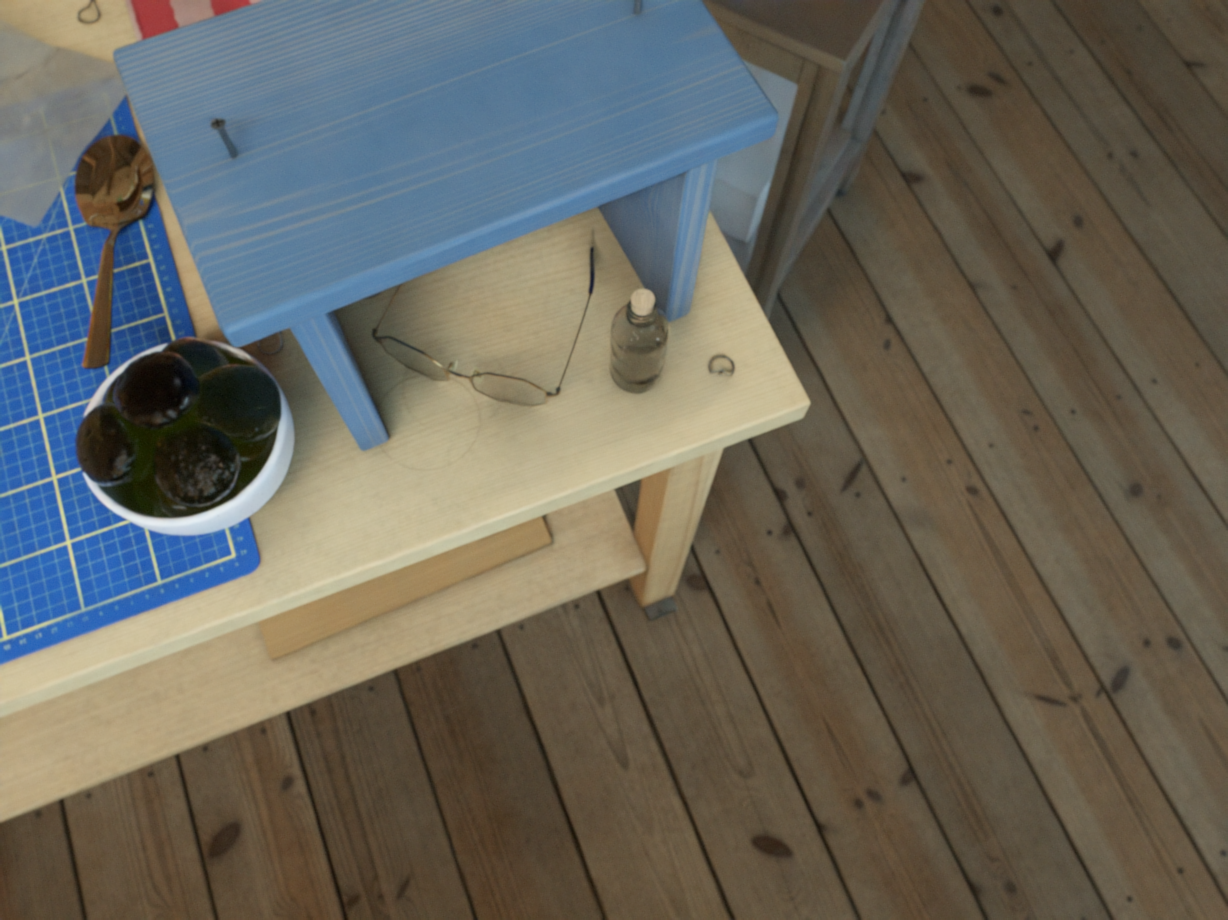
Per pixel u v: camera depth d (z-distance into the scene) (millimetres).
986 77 1667
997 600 1334
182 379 580
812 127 1011
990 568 1351
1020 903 1196
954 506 1383
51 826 1202
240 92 530
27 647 624
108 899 1173
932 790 1242
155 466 587
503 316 723
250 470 642
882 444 1414
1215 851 1224
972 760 1257
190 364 610
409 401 696
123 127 773
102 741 1049
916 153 1605
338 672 1082
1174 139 1628
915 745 1261
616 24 553
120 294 718
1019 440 1422
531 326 720
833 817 1227
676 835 1215
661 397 702
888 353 1469
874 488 1389
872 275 1518
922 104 1643
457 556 1121
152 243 735
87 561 645
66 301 715
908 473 1399
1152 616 1331
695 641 1304
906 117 1632
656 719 1265
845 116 1415
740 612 1319
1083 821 1233
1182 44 1704
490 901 1183
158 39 542
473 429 689
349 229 500
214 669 1080
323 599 1099
